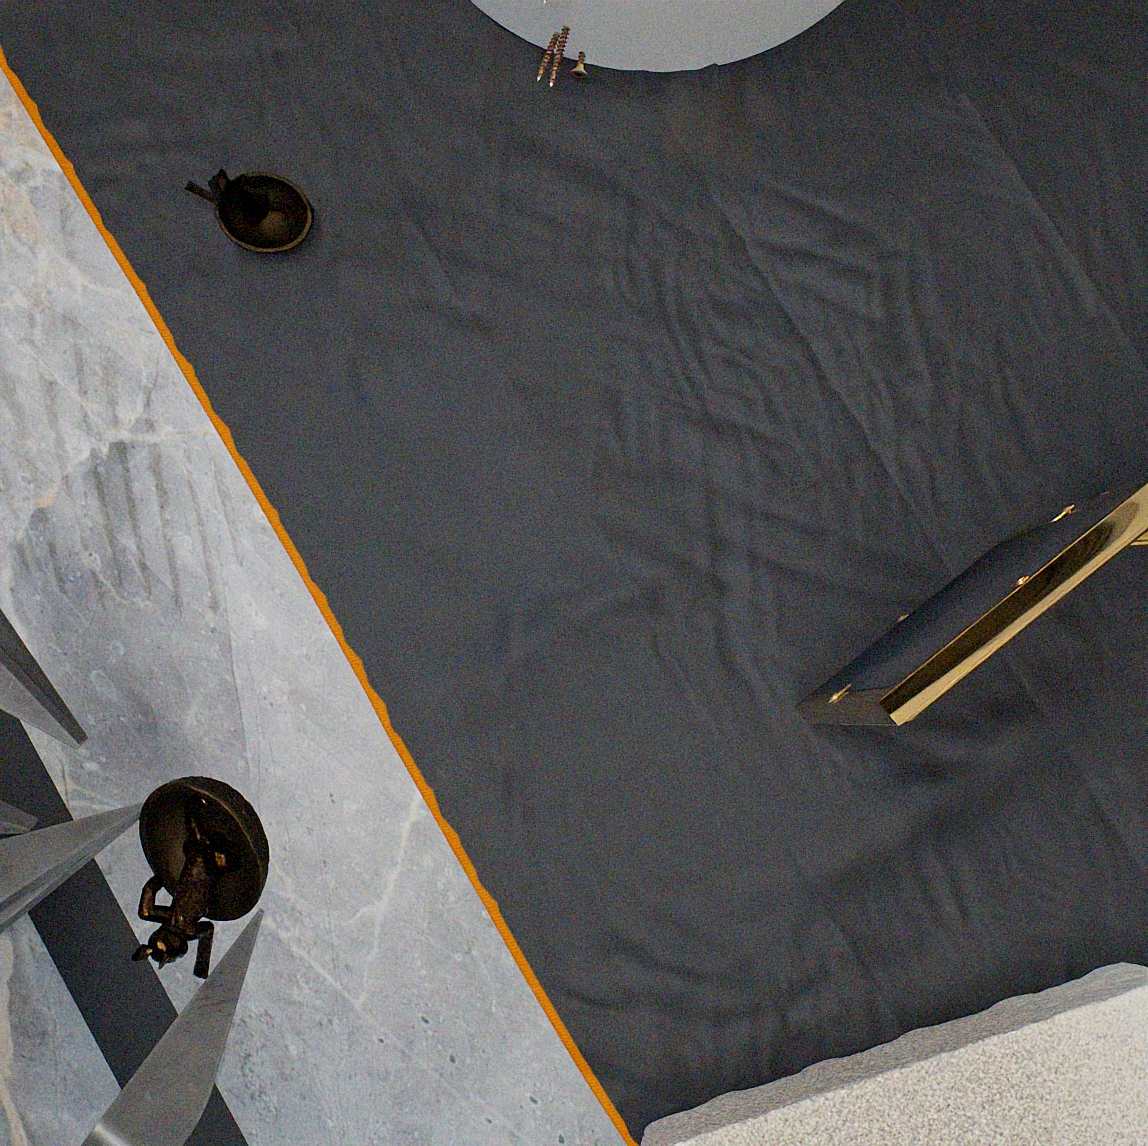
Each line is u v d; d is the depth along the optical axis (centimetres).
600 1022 61.4
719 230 65.2
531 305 64.9
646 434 64.2
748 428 64.2
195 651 63.3
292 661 63.2
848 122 65.8
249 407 64.4
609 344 64.7
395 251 65.2
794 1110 54.6
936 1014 61.3
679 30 61.1
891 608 63.3
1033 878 62.0
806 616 63.3
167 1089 32.6
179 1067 33.1
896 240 65.1
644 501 63.9
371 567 63.6
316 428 64.3
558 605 62.9
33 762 62.8
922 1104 54.6
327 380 64.5
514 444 64.1
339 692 63.1
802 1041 61.2
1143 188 65.4
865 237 65.2
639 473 64.0
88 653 63.3
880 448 64.1
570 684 62.9
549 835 62.3
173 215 65.4
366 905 62.0
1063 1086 54.6
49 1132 61.0
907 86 66.0
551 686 62.9
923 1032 59.6
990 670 63.0
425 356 64.7
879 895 61.8
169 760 62.8
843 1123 54.5
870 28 66.3
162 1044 33.3
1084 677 62.9
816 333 64.7
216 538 63.9
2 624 37.0
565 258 65.1
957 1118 54.5
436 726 62.5
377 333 64.8
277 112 66.0
